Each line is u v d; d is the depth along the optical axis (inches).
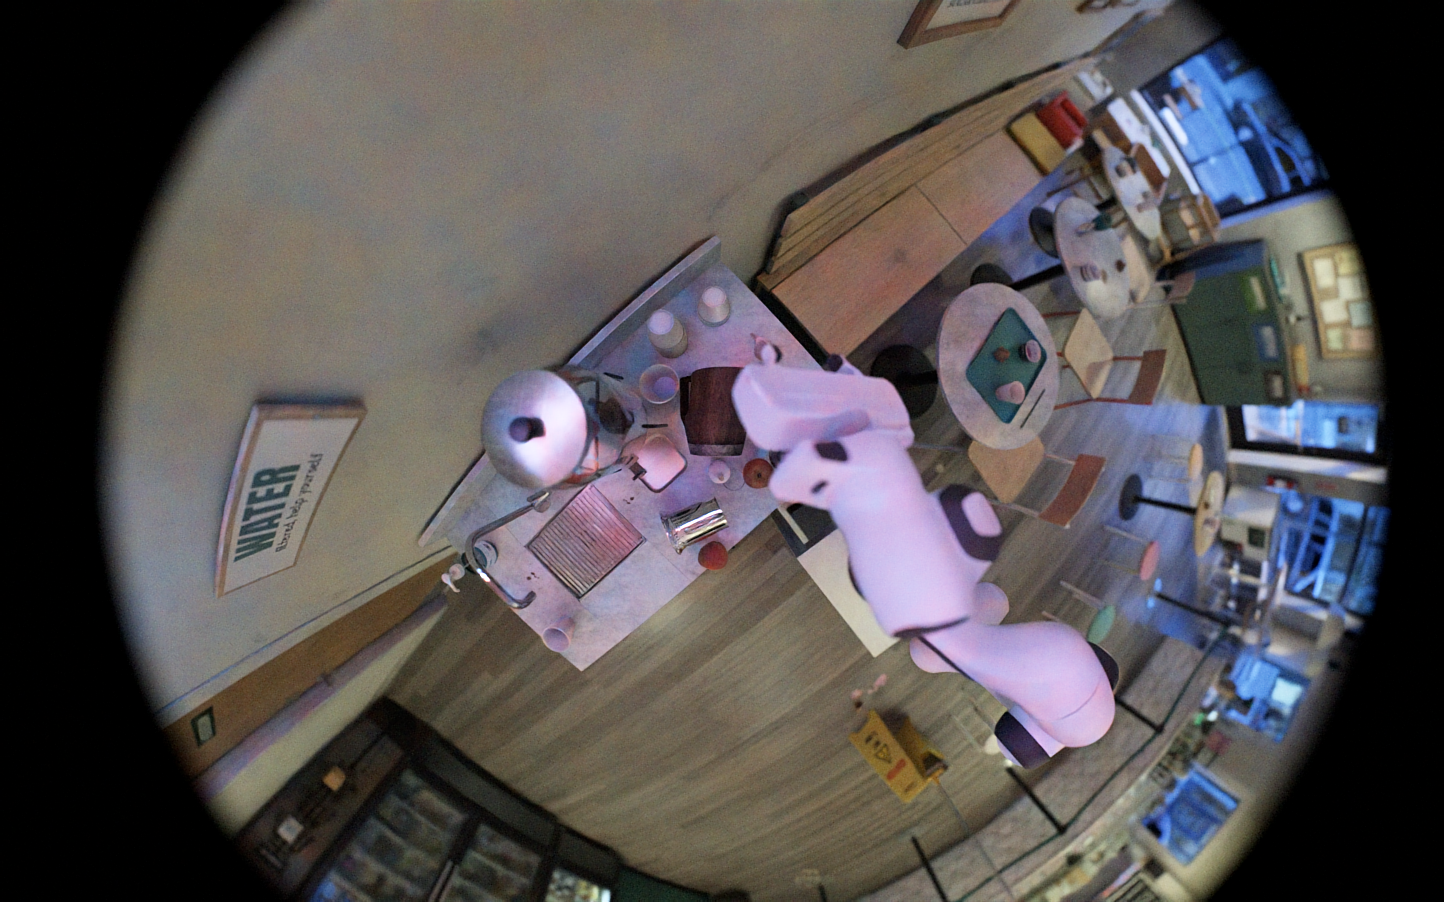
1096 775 76.48
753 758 77.11
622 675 71.57
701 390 27.46
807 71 14.03
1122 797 59.76
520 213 11.60
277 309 5.25
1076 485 46.10
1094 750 86.02
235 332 4.18
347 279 7.08
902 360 69.03
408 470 18.96
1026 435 42.64
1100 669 9.92
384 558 23.59
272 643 11.87
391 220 7.05
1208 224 46.97
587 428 14.89
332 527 14.25
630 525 33.77
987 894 64.11
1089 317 55.05
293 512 9.46
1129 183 41.23
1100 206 51.52
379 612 37.43
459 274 11.60
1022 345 40.52
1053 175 69.42
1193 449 63.55
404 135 5.20
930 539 9.93
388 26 2.37
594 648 33.23
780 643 73.86
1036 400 42.34
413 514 23.78
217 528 5.79
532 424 13.74
